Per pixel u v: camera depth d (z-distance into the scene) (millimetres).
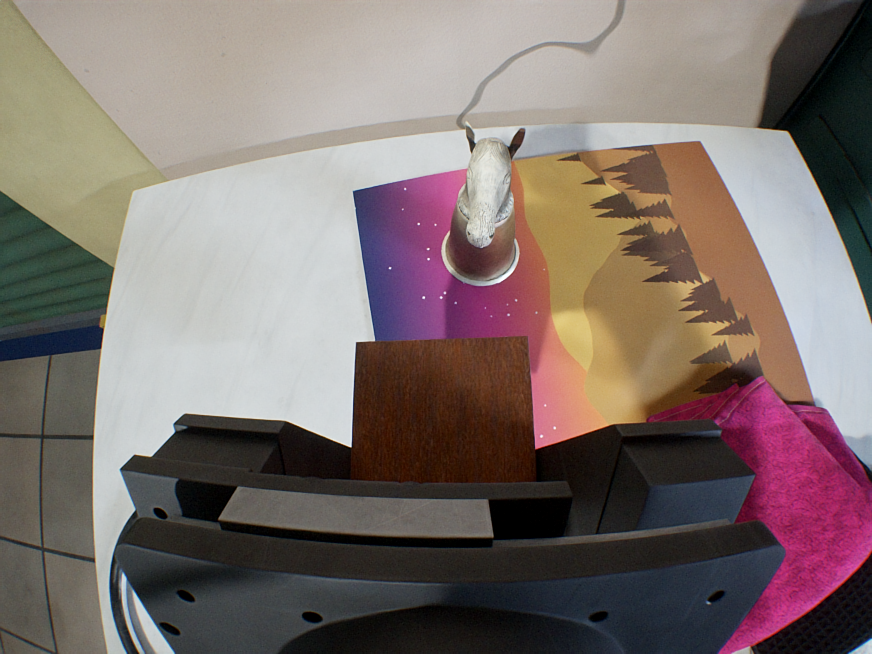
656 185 364
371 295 349
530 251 351
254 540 52
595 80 430
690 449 76
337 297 355
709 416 281
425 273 351
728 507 69
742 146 379
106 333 364
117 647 268
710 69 397
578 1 329
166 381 343
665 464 72
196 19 309
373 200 378
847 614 171
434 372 161
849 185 384
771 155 374
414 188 379
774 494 238
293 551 51
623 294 333
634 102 461
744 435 265
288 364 340
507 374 158
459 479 147
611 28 358
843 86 341
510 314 335
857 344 302
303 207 387
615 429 83
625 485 76
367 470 151
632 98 455
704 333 317
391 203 375
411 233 364
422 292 346
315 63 387
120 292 377
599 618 50
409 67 407
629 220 354
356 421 158
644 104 464
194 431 82
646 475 70
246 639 54
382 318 342
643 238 347
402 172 390
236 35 337
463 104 465
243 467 73
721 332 316
